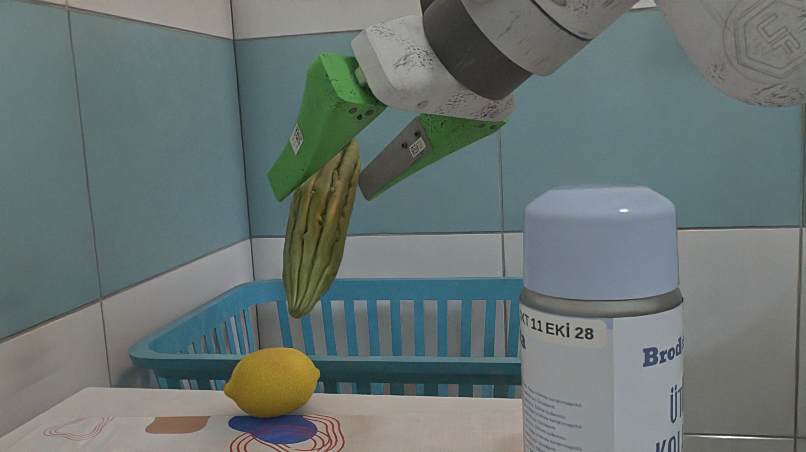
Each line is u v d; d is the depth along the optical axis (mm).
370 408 604
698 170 1023
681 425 281
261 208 1162
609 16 350
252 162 1153
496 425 552
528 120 1059
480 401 606
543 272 272
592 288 261
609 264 259
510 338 1024
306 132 408
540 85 1048
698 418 1076
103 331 797
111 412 624
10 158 668
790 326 1031
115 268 820
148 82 894
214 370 759
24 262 683
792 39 296
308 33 1104
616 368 262
